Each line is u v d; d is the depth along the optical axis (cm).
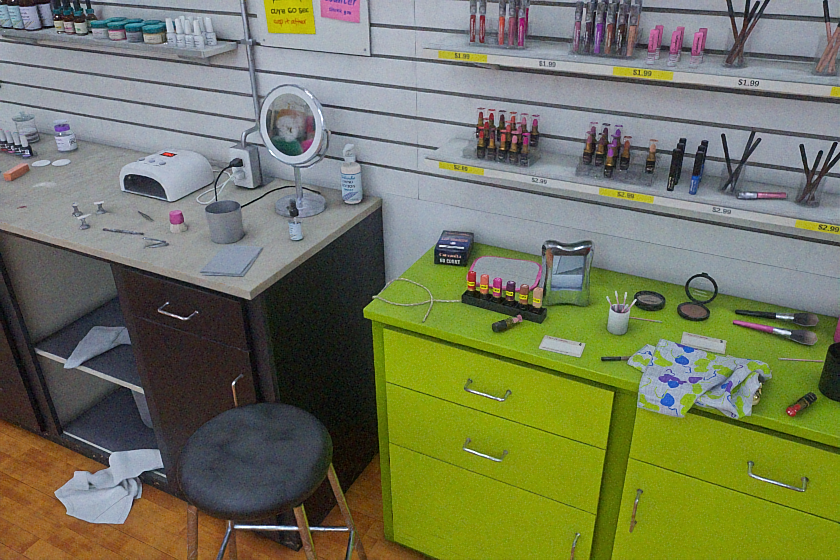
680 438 144.5
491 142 168.0
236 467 148.1
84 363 221.9
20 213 199.7
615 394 149.5
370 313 167.3
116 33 208.0
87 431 246.9
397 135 194.1
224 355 177.1
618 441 154.7
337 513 219.5
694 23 148.3
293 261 172.8
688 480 148.3
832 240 154.9
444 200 196.6
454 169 170.2
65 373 245.4
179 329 181.3
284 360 179.1
